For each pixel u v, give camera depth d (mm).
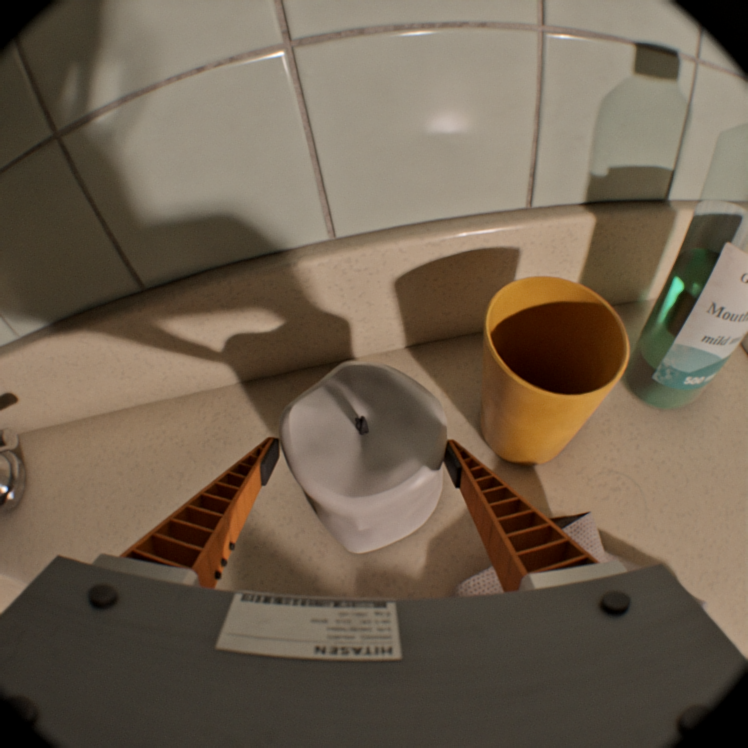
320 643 60
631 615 59
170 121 153
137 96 139
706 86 147
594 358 208
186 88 142
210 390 297
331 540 232
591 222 223
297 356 284
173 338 249
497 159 197
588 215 222
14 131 125
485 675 52
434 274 244
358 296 249
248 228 211
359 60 147
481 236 225
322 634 62
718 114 162
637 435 237
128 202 180
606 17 124
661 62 140
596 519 215
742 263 135
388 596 211
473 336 294
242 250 222
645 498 215
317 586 218
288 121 167
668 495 212
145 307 225
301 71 148
